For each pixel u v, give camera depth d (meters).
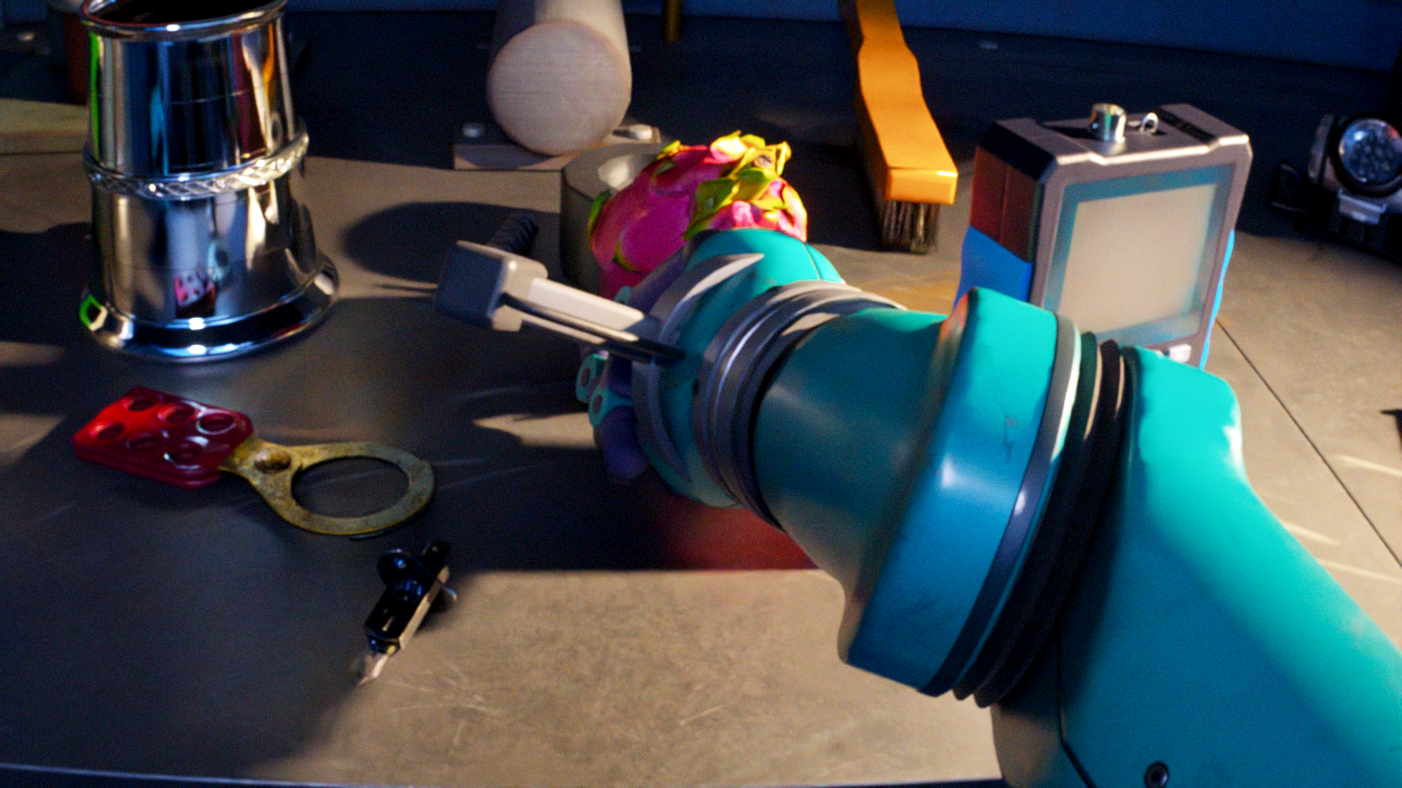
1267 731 0.181
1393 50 0.990
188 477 0.443
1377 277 0.658
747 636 0.405
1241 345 0.582
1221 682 0.191
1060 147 0.381
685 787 0.353
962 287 0.418
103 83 0.482
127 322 0.516
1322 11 0.971
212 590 0.405
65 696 0.359
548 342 0.546
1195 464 0.231
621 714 0.374
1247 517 0.219
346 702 0.370
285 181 0.522
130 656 0.376
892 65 0.707
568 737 0.365
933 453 0.237
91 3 0.493
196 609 0.397
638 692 0.382
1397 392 0.556
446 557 0.427
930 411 0.256
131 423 0.463
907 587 0.241
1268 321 0.604
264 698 0.368
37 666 0.368
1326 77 0.968
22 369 0.504
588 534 0.442
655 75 0.831
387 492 0.454
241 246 0.512
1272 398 0.544
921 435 0.255
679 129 0.754
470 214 0.644
